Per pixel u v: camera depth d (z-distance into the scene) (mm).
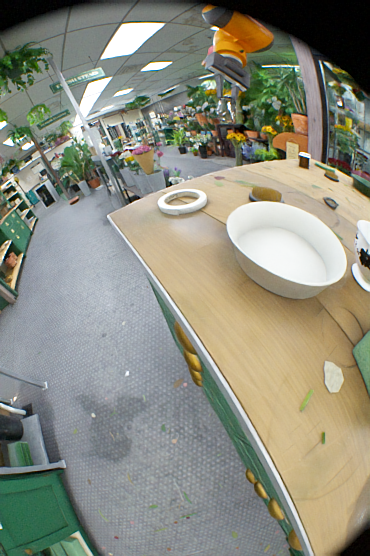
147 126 4148
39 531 295
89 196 3649
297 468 72
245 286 188
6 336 1799
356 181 180
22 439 869
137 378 1078
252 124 1525
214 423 794
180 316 198
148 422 908
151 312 1309
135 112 5439
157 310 1302
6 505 305
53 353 1403
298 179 289
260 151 1475
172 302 211
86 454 877
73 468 831
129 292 1483
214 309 187
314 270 158
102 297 1557
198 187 362
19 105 1084
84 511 622
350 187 215
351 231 158
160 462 755
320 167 313
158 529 483
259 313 166
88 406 1064
